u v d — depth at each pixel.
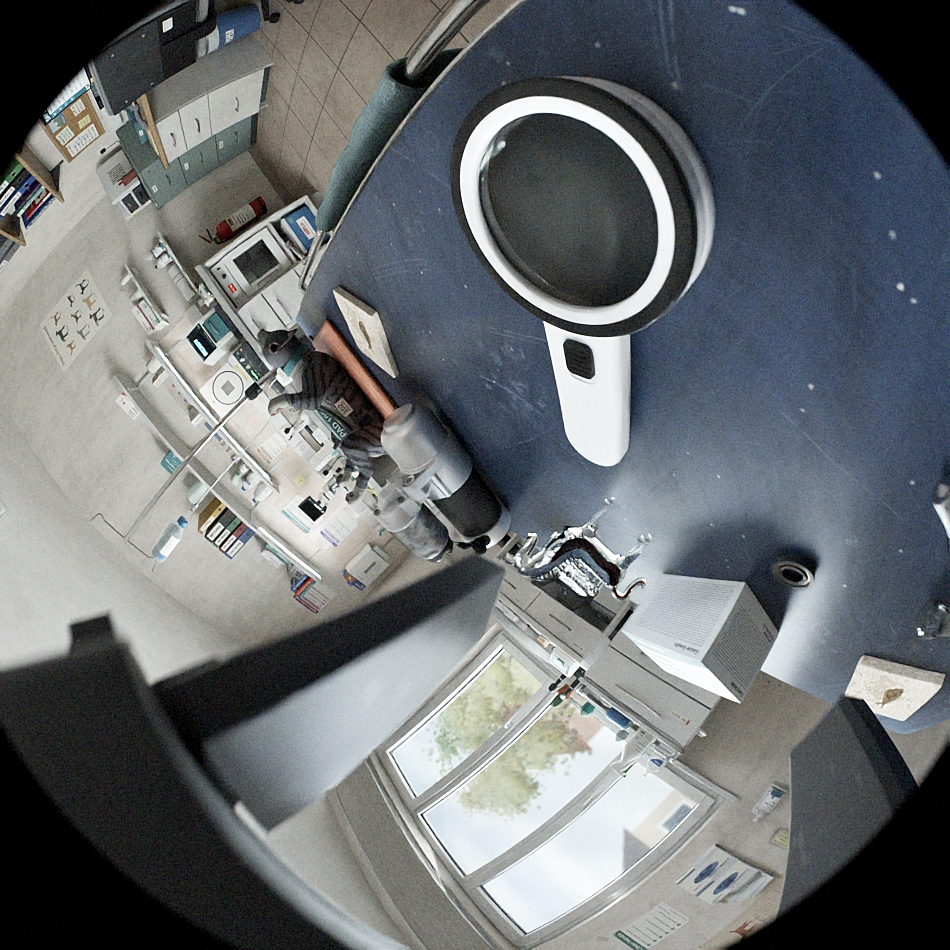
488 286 0.210
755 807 0.612
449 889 0.832
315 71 0.792
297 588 2.494
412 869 0.954
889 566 0.090
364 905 0.703
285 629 2.641
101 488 1.568
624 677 1.099
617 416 0.176
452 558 2.748
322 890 0.682
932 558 0.061
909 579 0.078
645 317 0.115
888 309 0.050
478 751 1.587
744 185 0.067
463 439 0.495
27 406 1.023
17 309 0.762
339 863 0.969
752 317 0.101
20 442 0.973
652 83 0.059
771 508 0.153
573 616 1.481
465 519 0.526
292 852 0.853
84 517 1.472
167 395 1.809
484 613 0.066
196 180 1.428
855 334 0.067
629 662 1.135
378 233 0.245
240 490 2.261
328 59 0.710
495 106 0.081
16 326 0.797
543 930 0.514
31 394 1.037
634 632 0.285
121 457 1.654
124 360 1.546
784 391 0.108
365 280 0.333
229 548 2.071
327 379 0.644
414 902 0.752
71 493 1.390
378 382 0.612
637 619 0.298
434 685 0.056
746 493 0.164
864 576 0.109
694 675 0.232
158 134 0.687
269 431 2.306
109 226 1.150
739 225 0.080
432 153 0.145
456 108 0.111
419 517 0.481
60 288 1.026
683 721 0.847
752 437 0.138
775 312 0.091
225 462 2.159
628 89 0.064
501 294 0.207
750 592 0.214
